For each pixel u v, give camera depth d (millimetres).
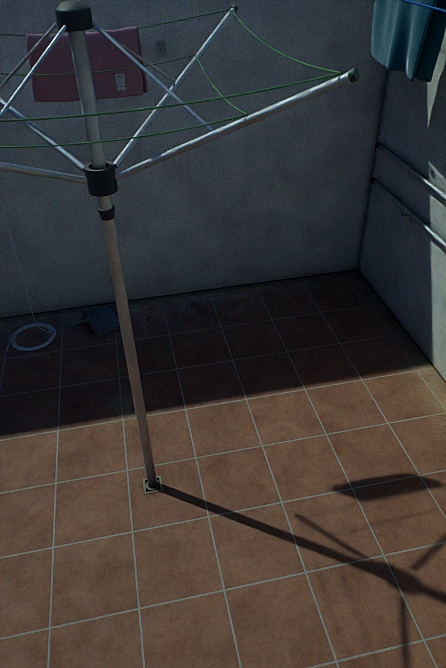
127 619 1840
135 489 2255
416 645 1751
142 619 1839
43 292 3205
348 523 2103
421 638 1767
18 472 2340
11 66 2476
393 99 2815
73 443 2460
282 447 2409
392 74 2788
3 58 2451
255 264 3388
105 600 1893
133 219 3043
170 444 2440
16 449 2442
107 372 2835
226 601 1879
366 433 2459
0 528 2128
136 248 3155
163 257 3227
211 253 3277
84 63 1282
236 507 2173
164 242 3169
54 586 1938
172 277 3322
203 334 3067
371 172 3167
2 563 2013
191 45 2574
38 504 2210
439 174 2509
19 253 3028
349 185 3189
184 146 1246
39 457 2402
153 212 3043
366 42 2726
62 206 2916
